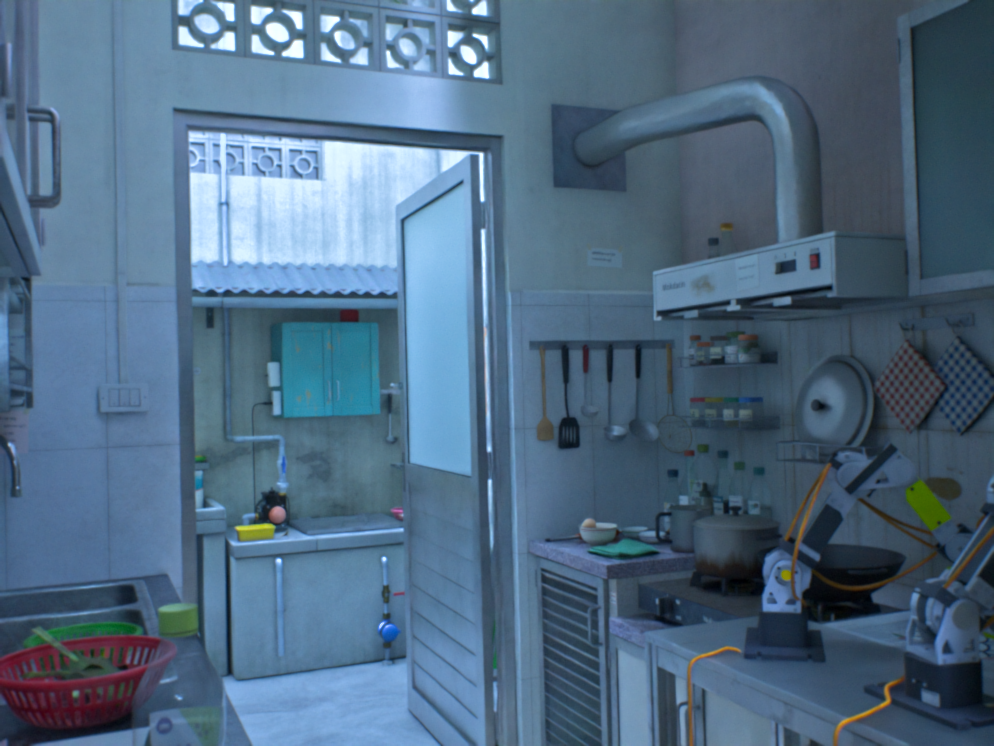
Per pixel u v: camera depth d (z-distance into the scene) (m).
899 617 1.996
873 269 2.111
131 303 2.702
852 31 2.665
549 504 3.184
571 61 3.288
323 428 5.394
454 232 3.455
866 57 2.619
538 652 3.150
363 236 5.522
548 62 3.254
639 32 3.398
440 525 3.646
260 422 5.260
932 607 1.336
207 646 4.612
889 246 2.131
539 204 3.222
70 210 2.661
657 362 3.365
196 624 0.941
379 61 3.034
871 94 2.605
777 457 2.822
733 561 2.486
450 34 5.493
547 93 3.248
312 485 5.358
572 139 3.258
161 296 2.734
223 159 5.202
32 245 1.328
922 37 2.011
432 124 3.084
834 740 1.292
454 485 3.453
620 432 3.275
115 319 2.685
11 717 1.519
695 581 2.610
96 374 2.661
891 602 2.550
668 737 1.777
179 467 2.737
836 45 2.722
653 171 3.400
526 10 3.228
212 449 5.157
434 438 3.715
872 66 2.600
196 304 4.674
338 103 2.966
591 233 3.295
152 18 2.762
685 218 3.412
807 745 1.953
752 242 3.074
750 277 2.332
